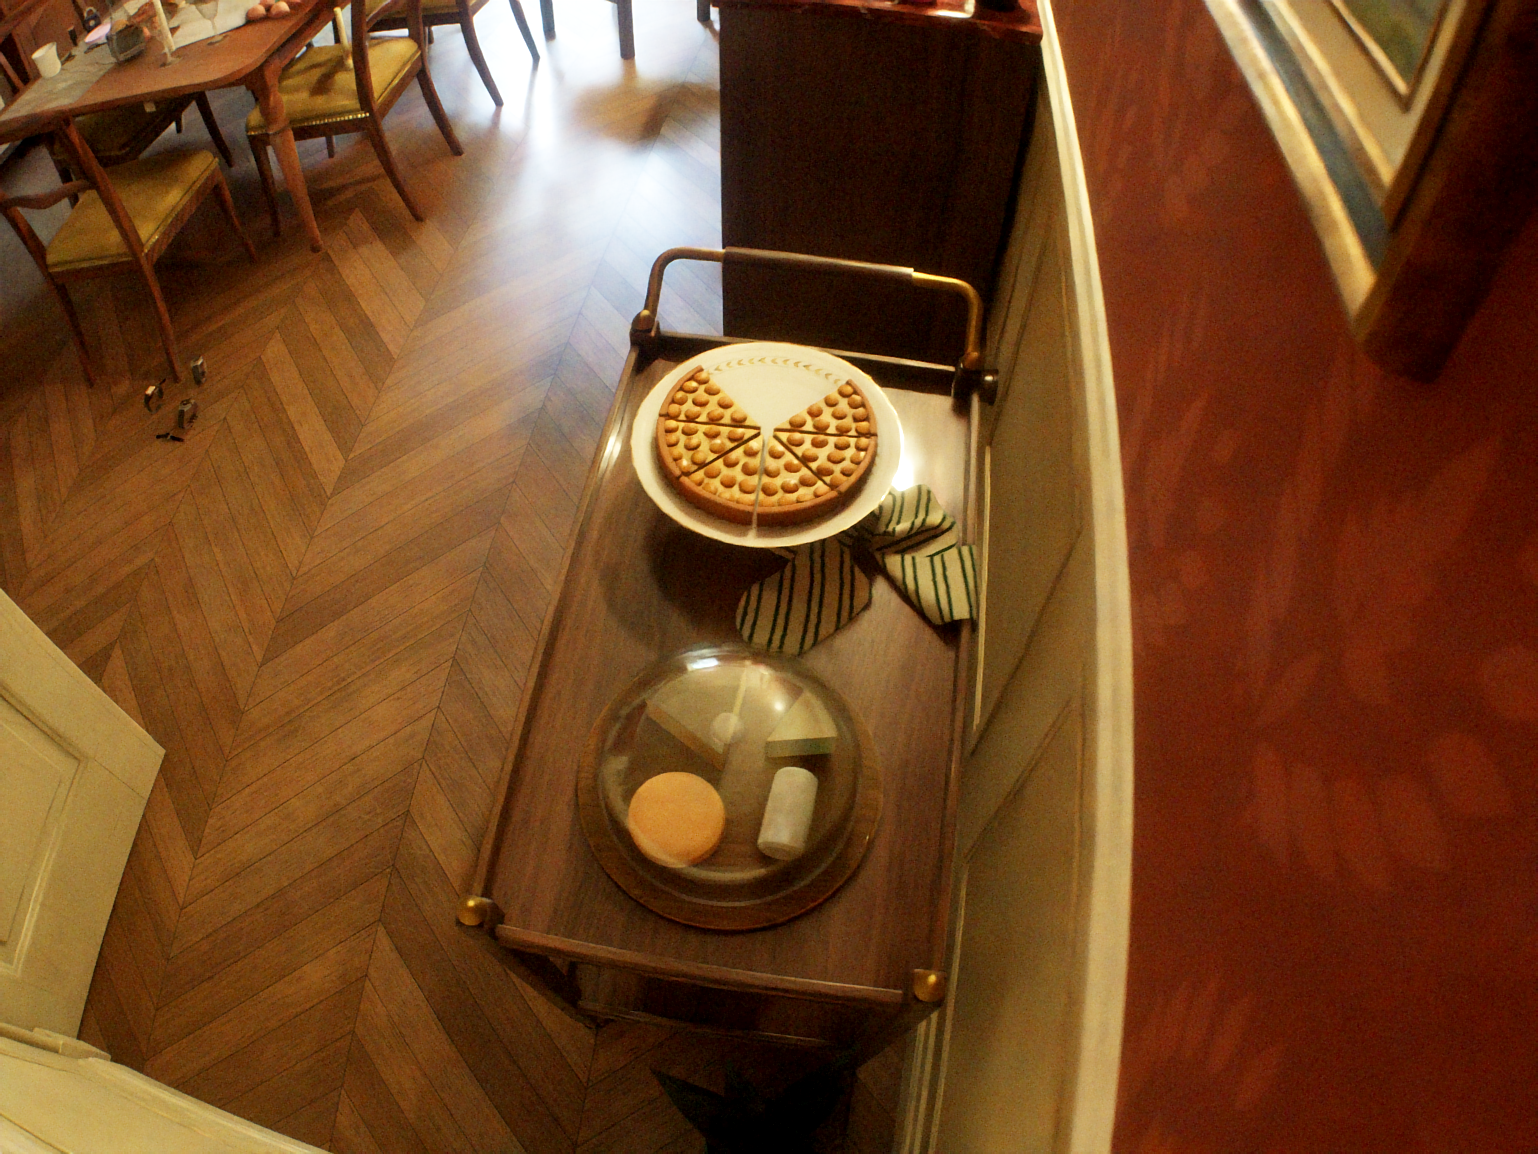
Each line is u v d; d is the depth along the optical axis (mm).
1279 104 431
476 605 1927
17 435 2182
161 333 2145
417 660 1862
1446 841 303
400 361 2273
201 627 1884
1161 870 625
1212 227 653
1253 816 495
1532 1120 203
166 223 2016
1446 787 311
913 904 914
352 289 2420
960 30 1394
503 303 2375
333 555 1982
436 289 2409
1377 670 383
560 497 2064
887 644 1057
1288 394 512
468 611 1920
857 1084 1482
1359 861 369
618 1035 1517
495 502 2056
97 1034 1419
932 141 1611
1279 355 527
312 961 1546
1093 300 1006
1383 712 372
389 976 1545
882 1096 1471
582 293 2391
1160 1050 547
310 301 2401
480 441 2141
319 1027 1485
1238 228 598
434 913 1610
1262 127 545
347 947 1566
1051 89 1282
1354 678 405
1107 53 1006
